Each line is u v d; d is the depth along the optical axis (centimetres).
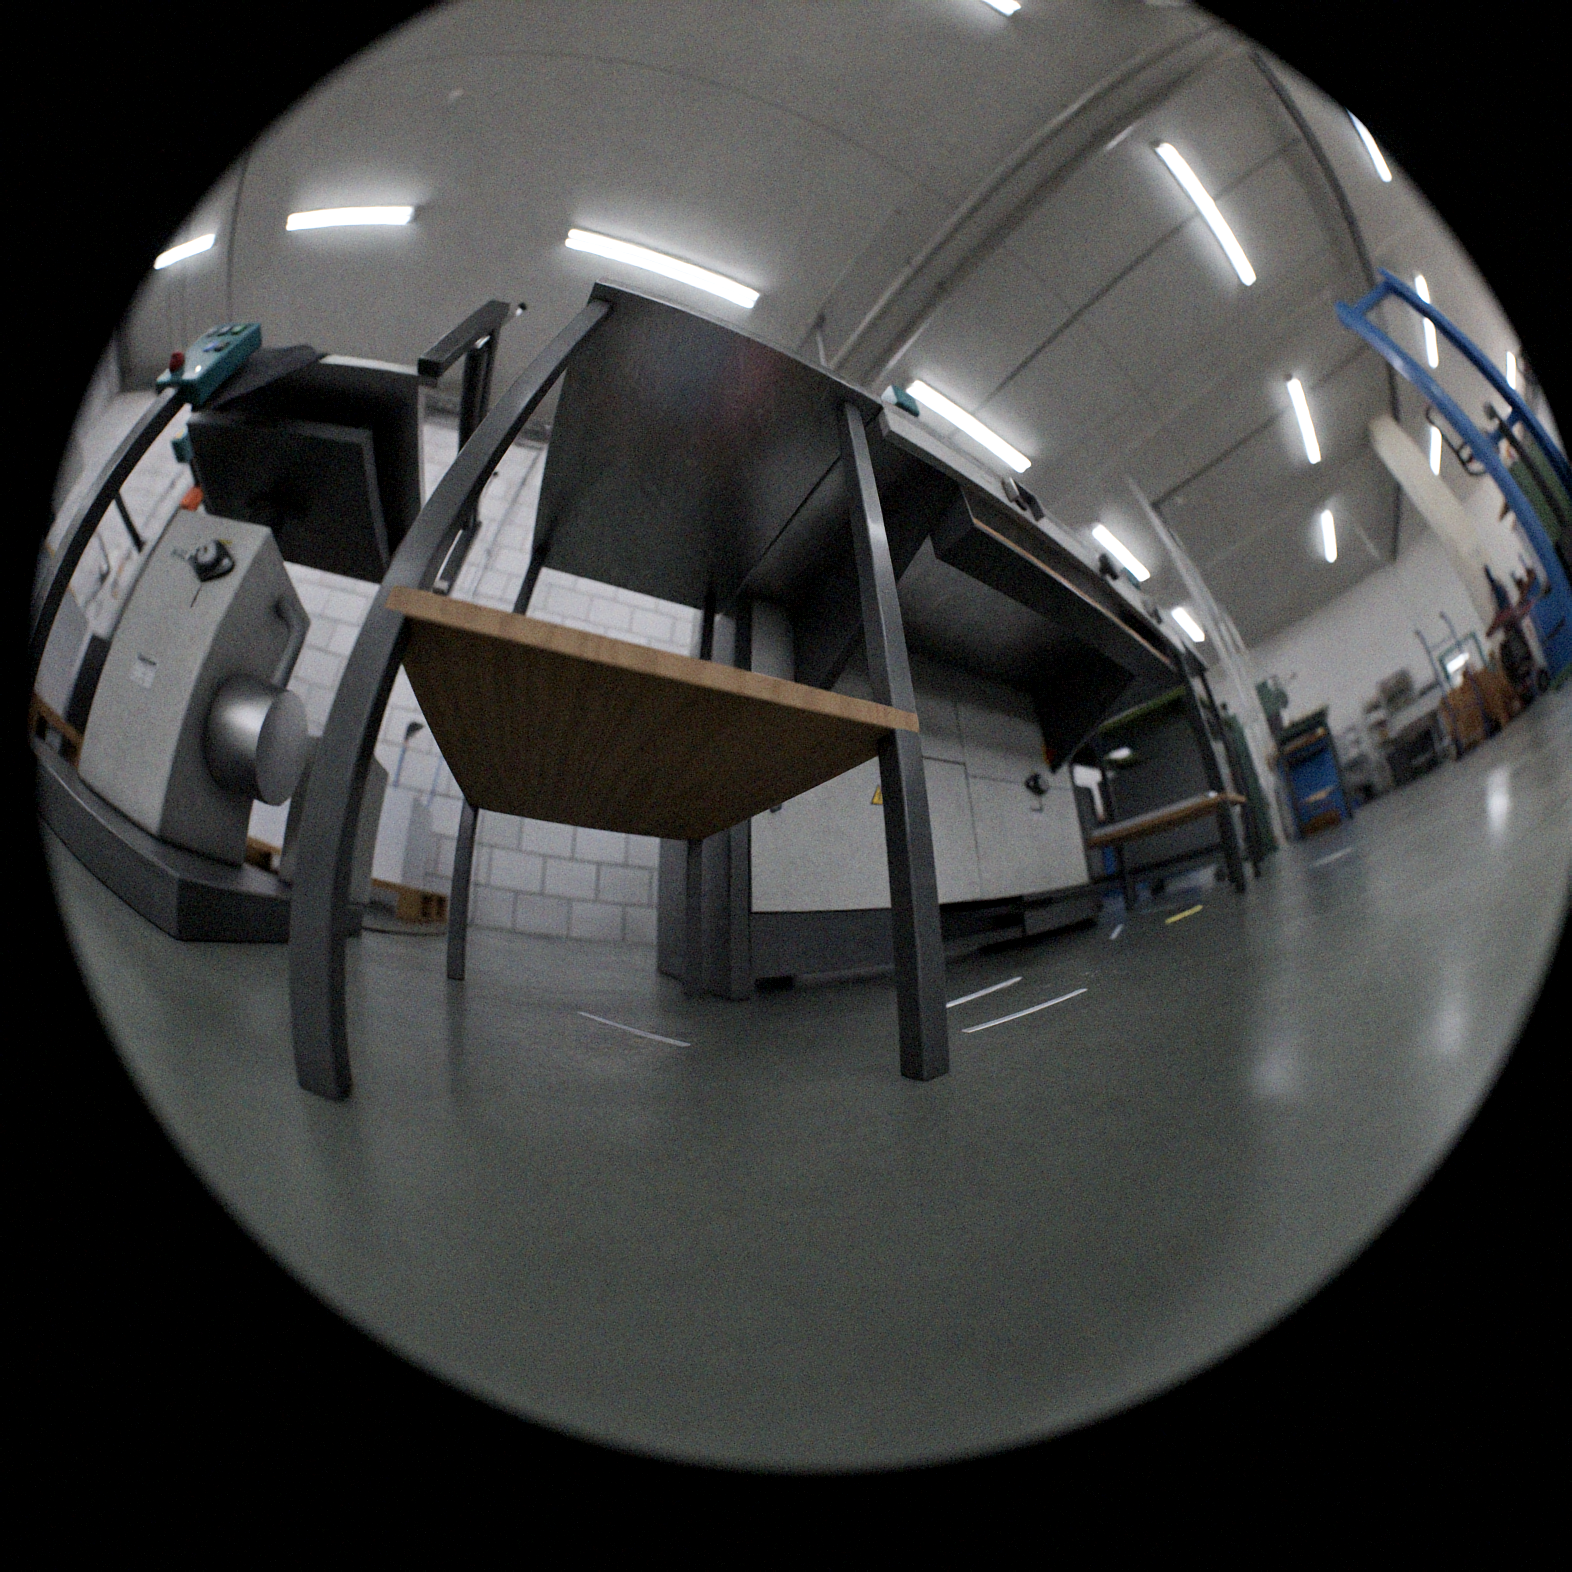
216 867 26.4
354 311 183.0
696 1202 12.2
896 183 194.9
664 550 97.1
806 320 298.1
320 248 108.7
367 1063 15.3
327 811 16.4
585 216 195.0
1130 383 321.6
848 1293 6.4
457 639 26.1
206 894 16.7
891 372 341.3
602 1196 11.3
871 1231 10.2
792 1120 22.6
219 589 33.0
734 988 71.7
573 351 42.3
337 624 203.9
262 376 28.4
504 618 27.1
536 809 67.1
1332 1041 10.0
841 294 278.4
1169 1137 11.0
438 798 212.2
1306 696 617.8
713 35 78.7
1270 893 72.2
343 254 129.5
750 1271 7.6
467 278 208.2
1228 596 601.2
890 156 175.6
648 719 38.0
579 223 198.8
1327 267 121.1
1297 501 398.6
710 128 150.9
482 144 110.3
